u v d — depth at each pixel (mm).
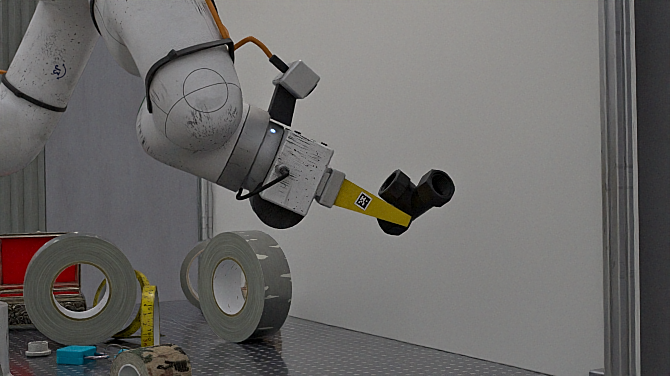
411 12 1148
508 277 1007
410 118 1153
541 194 963
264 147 852
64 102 1046
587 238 910
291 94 869
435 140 1112
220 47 812
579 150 917
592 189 903
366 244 1241
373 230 1226
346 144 1279
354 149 1262
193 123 791
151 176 2283
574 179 923
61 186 3017
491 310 1031
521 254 989
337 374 981
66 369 1029
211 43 801
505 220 1010
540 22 960
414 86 1145
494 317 1027
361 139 1247
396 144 1179
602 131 865
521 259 989
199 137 799
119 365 841
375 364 1031
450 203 1089
